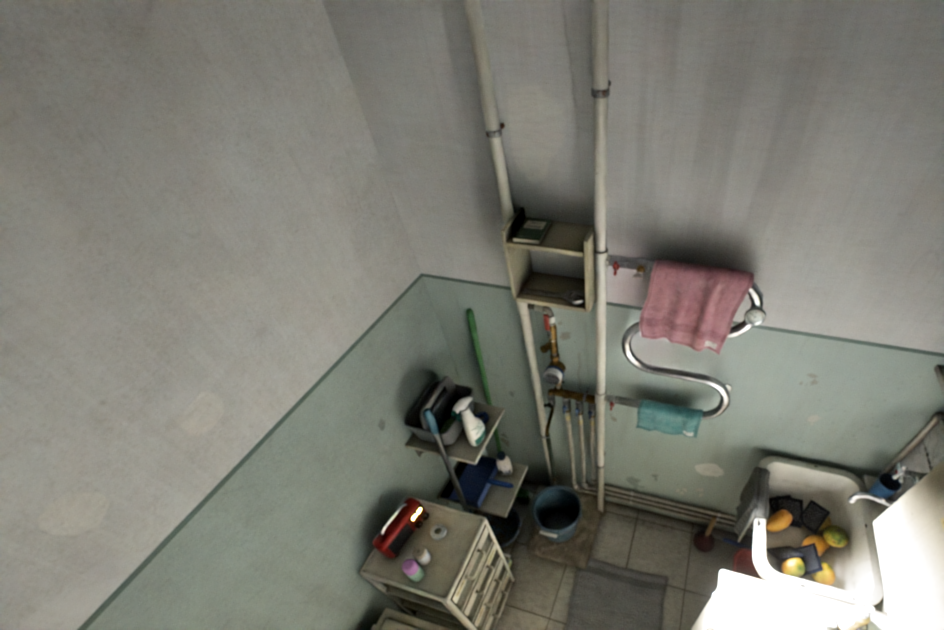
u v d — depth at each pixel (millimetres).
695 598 2076
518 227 1212
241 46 849
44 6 603
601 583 2126
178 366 850
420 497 1822
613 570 2166
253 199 927
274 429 1084
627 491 2241
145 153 739
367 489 1478
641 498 2266
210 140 829
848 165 939
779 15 797
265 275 985
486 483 1945
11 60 585
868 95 845
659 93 939
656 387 1631
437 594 1433
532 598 2093
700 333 1244
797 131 920
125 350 764
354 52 1053
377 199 1270
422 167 1230
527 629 2003
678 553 2225
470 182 1222
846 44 801
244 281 942
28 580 700
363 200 1219
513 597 2099
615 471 2171
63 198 656
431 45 995
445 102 1080
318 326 1154
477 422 1565
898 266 1065
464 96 1057
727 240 1137
